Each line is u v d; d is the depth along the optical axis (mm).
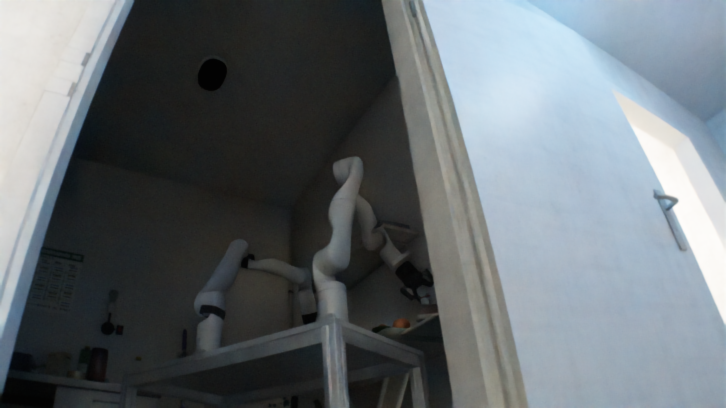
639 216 1282
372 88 2875
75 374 2048
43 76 744
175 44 2473
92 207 3038
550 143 1303
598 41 2641
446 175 1167
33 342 2397
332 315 1313
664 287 1139
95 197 3088
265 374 1451
